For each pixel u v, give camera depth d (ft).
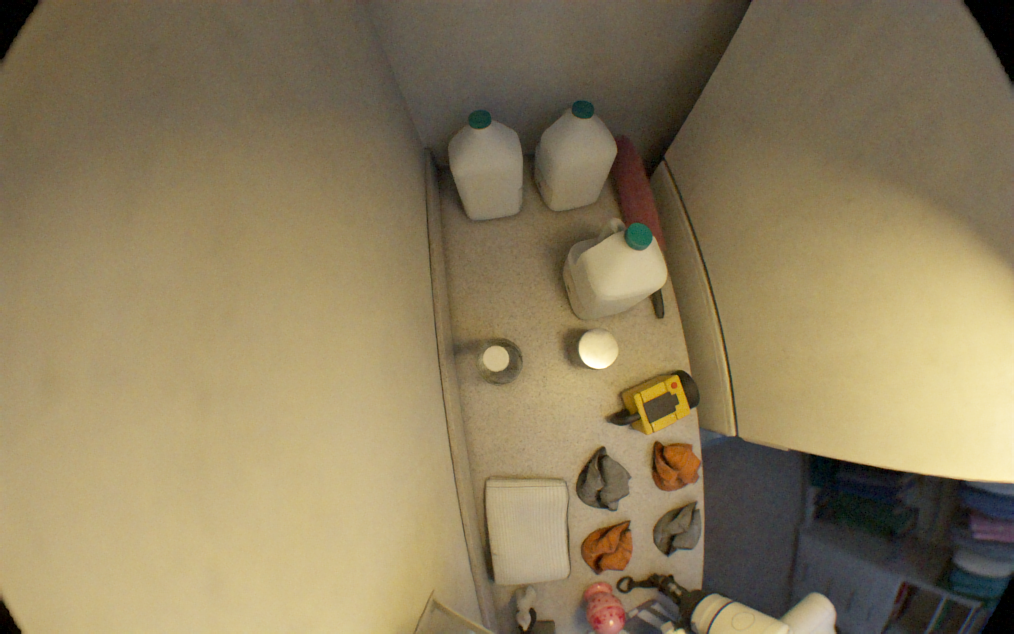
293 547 0.415
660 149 2.384
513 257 2.236
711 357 1.908
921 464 0.348
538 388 2.060
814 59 0.517
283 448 0.479
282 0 0.388
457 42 1.280
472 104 1.790
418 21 1.096
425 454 1.306
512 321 2.152
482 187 1.856
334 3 0.643
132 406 0.197
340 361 0.760
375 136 1.141
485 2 1.039
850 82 0.417
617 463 1.900
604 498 1.761
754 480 4.342
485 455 2.001
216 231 0.369
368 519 0.712
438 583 1.049
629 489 1.889
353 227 0.918
